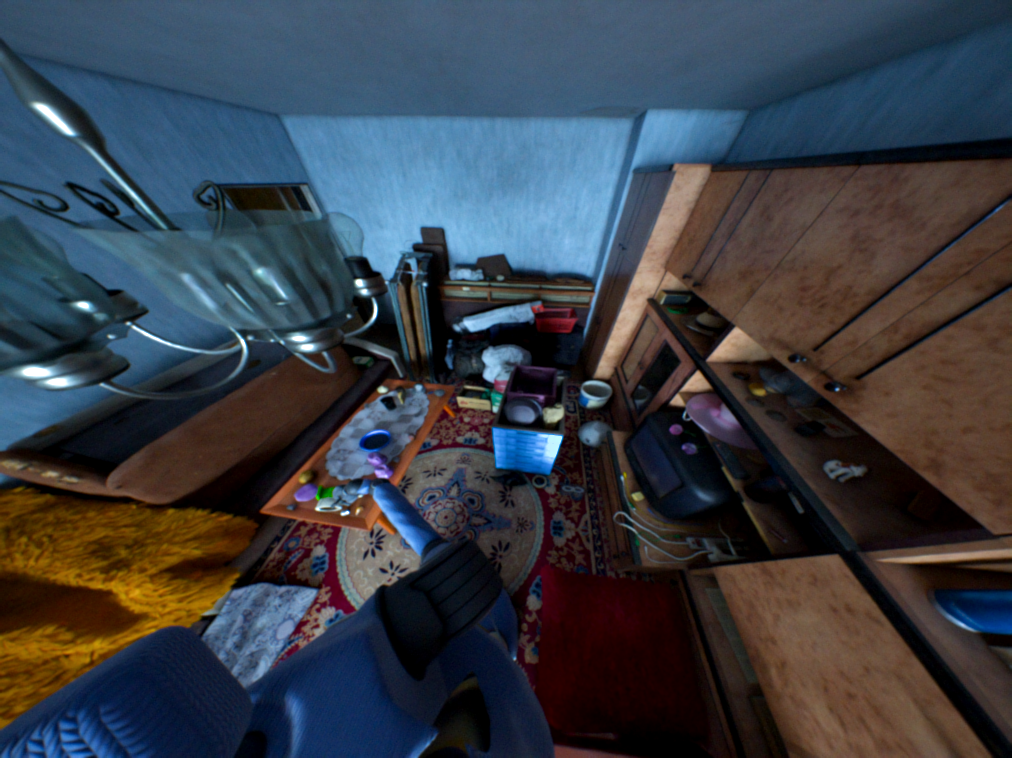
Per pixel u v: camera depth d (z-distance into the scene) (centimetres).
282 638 126.8
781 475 79.3
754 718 88.3
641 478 154.6
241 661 117.8
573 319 262.6
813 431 86.1
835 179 74.6
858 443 87.3
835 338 70.3
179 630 25.6
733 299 109.0
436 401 203.0
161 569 106.8
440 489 190.9
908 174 59.4
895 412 57.3
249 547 145.5
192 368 159.6
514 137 217.5
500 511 179.2
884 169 63.8
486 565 47.9
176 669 22.9
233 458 144.9
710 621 107.6
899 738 51.7
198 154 172.7
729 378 115.0
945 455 49.9
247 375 185.1
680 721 92.0
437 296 324.0
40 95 23.2
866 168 67.5
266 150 212.9
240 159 196.0
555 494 189.6
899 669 52.7
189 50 106.5
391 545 161.5
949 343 50.8
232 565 137.7
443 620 40.9
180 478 126.3
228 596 134.6
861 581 58.7
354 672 31.0
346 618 47.6
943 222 53.3
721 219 121.6
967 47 81.5
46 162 121.4
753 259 100.8
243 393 150.9
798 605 72.2
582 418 250.4
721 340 116.3
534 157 226.5
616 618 111.4
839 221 72.4
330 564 153.0
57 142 123.5
